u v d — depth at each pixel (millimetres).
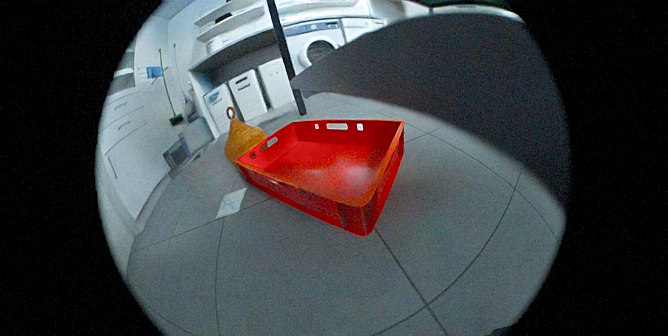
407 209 215
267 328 100
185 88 1178
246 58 1402
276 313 121
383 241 185
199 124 1201
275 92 1385
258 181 338
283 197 293
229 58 1190
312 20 1026
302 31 1060
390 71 61
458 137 332
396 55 52
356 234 196
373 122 336
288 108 1243
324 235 215
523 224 87
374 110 639
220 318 96
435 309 87
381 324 95
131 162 273
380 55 61
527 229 74
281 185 258
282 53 622
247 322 103
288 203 276
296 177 351
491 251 102
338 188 289
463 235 146
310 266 177
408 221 198
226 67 1347
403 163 306
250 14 956
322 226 230
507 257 76
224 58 1099
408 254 159
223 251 210
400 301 113
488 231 127
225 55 1034
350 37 1233
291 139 496
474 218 156
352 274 158
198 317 79
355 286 144
